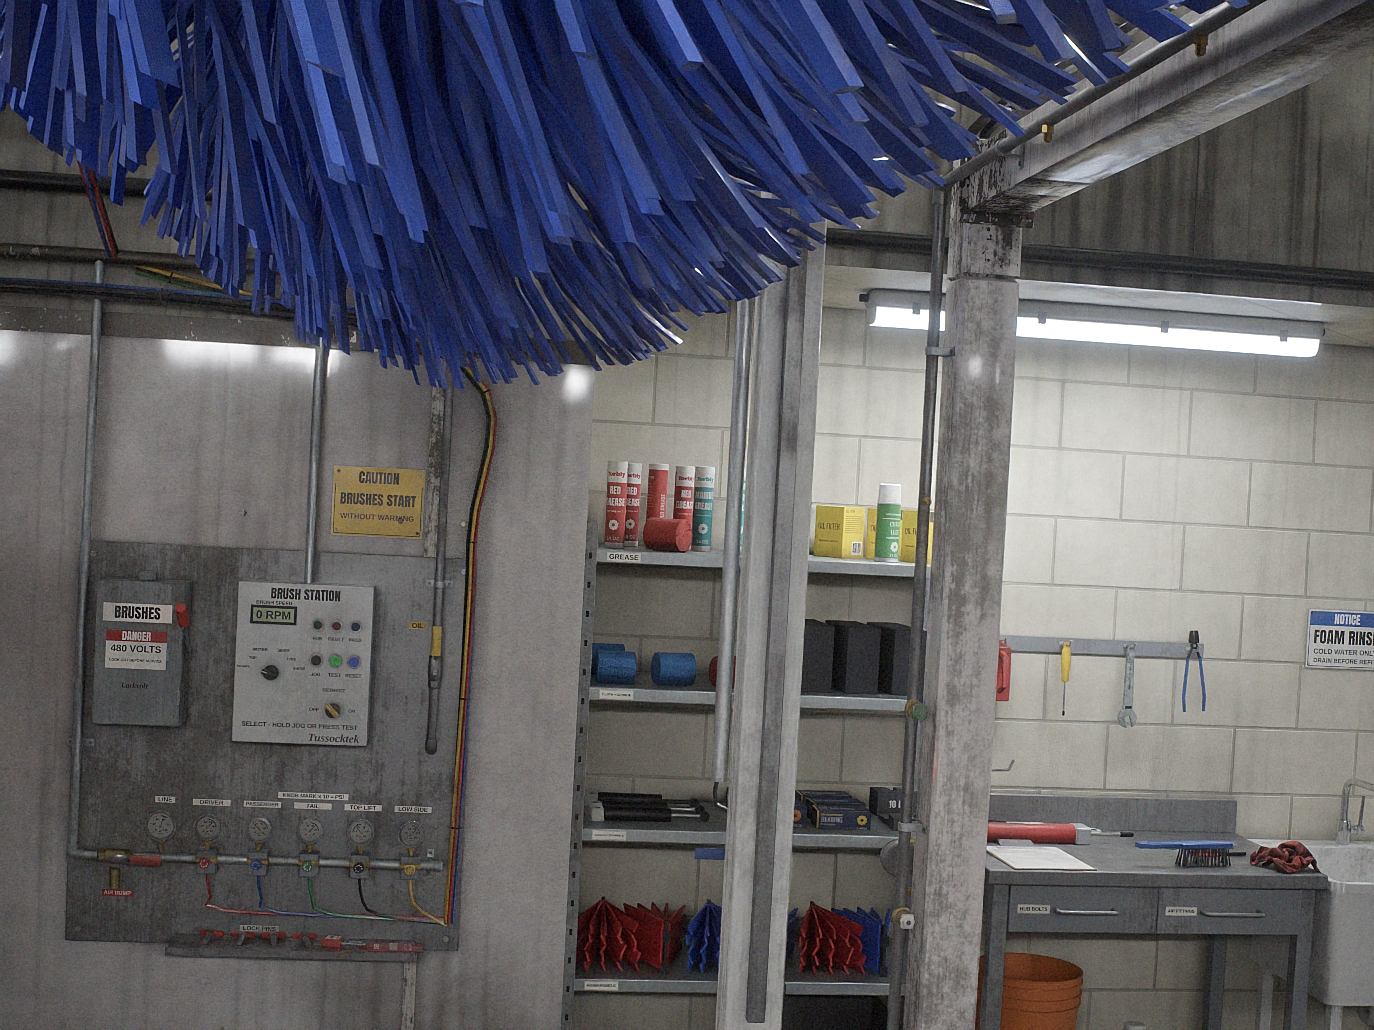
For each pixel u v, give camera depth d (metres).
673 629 5.024
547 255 1.567
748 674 2.942
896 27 0.916
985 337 2.872
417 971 4.057
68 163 1.278
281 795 3.994
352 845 4.018
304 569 3.935
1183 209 4.250
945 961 2.893
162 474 3.948
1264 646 5.263
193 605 3.957
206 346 3.952
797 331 2.913
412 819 4.035
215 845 3.977
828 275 4.333
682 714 5.034
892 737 5.118
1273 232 4.282
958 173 2.776
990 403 2.876
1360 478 5.289
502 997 4.084
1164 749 5.230
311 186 1.557
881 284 4.453
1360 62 4.301
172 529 3.955
